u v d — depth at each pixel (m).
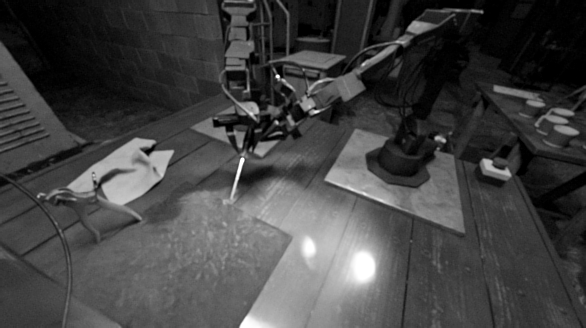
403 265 0.457
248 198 0.597
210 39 1.904
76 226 0.505
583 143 0.996
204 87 2.307
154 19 2.107
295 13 6.395
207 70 2.139
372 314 0.382
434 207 0.570
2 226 0.496
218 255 0.457
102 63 3.149
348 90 0.504
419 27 0.441
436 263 0.462
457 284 0.428
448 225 0.524
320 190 0.632
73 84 3.683
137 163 0.687
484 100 1.629
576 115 1.196
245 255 0.460
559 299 0.408
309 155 0.773
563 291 0.420
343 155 0.751
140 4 2.087
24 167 1.492
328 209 0.575
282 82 0.471
